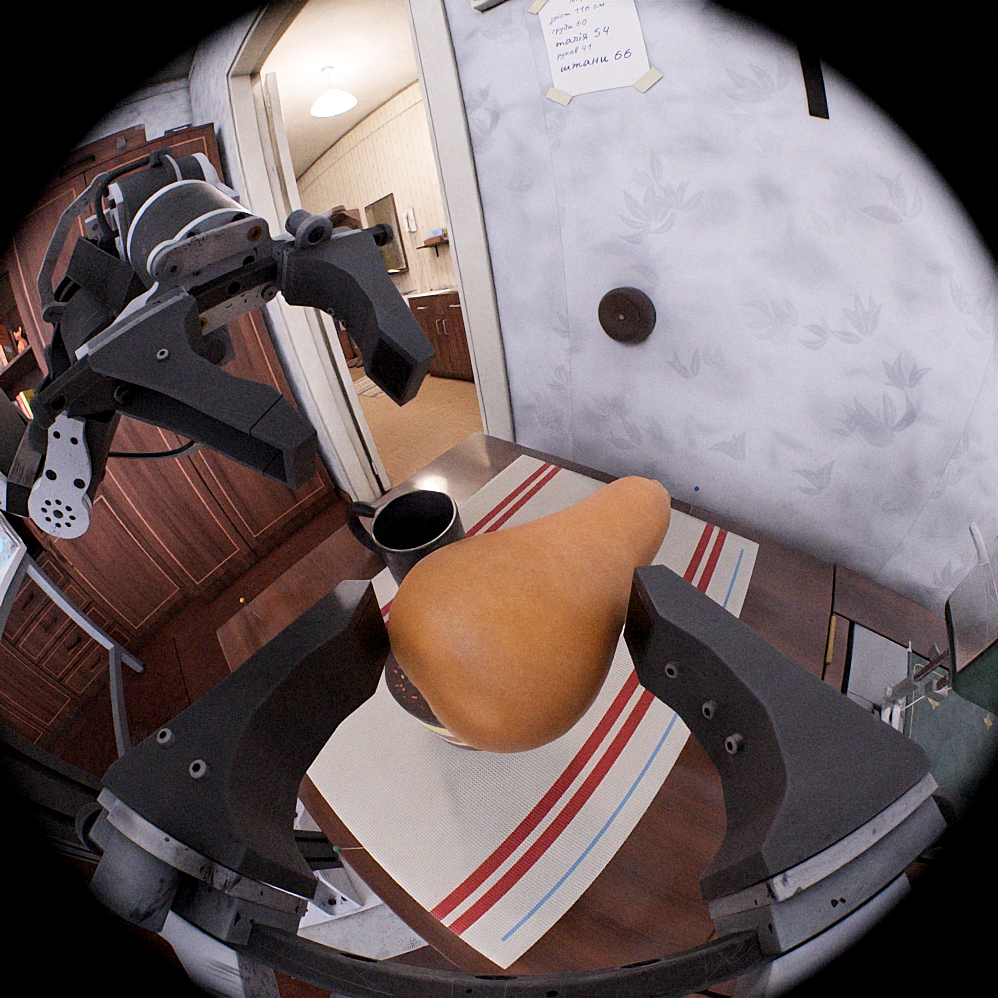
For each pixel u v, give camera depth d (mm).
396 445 2114
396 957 368
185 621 1249
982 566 63
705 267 278
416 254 2536
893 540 261
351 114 1542
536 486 400
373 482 1662
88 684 828
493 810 171
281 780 52
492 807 172
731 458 396
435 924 112
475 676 72
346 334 3935
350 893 254
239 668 61
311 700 67
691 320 329
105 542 891
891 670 154
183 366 68
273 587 337
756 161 161
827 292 201
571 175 290
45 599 641
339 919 234
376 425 2394
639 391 436
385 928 231
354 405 1426
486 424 692
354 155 2043
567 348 468
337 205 2425
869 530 286
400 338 106
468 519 375
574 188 301
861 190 106
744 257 242
